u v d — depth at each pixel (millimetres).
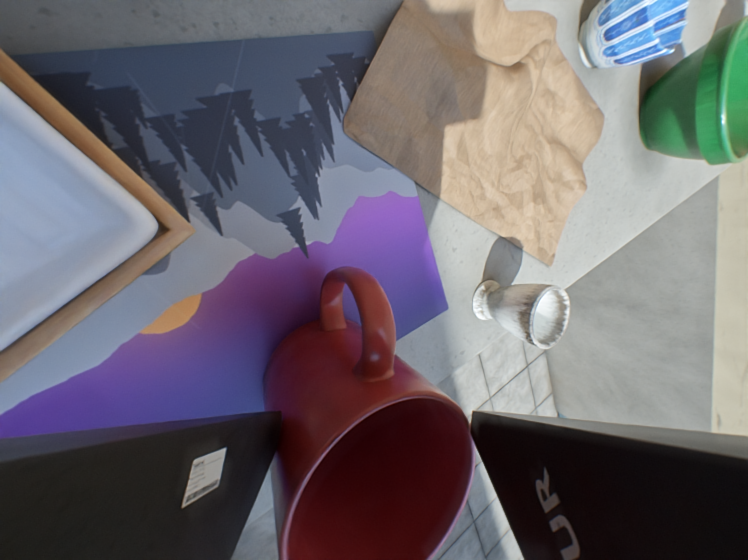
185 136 135
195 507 56
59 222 101
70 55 114
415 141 189
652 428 51
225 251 148
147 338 136
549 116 258
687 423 1031
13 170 96
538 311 225
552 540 58
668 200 408
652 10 257
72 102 116
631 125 335
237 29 141
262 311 160
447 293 227
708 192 755
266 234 157
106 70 120
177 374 144
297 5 153
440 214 215
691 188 444
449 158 206
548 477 59
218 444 64
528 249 263
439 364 231
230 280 151
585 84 283
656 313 975
